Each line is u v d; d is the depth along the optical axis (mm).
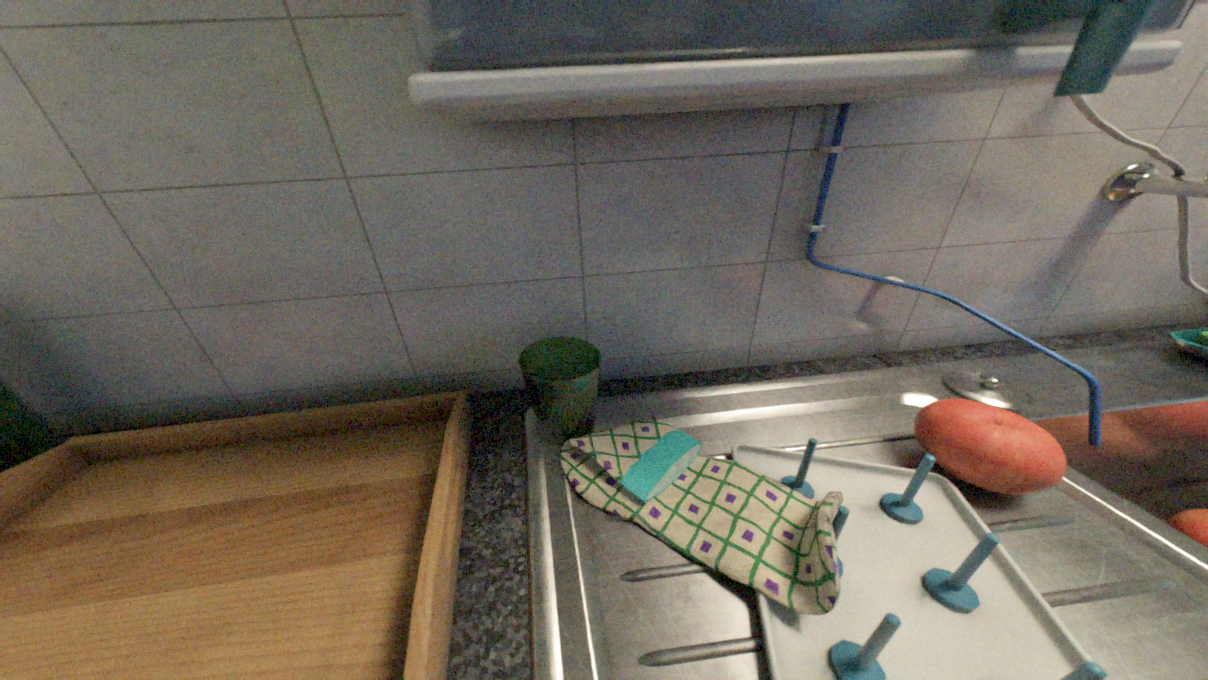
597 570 268
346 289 381
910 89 208
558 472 342
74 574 275
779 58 166
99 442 367
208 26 275
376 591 254
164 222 335
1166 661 209
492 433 394
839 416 396
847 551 266
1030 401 389
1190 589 240
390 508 311
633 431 367
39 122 292
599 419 403
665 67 162
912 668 208
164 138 305
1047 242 438
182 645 231
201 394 423
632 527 296
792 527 274
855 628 225
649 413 408
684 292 422
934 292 430
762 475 311
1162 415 390
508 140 330
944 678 203
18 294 352
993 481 287
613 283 408
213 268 358
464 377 448
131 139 303
